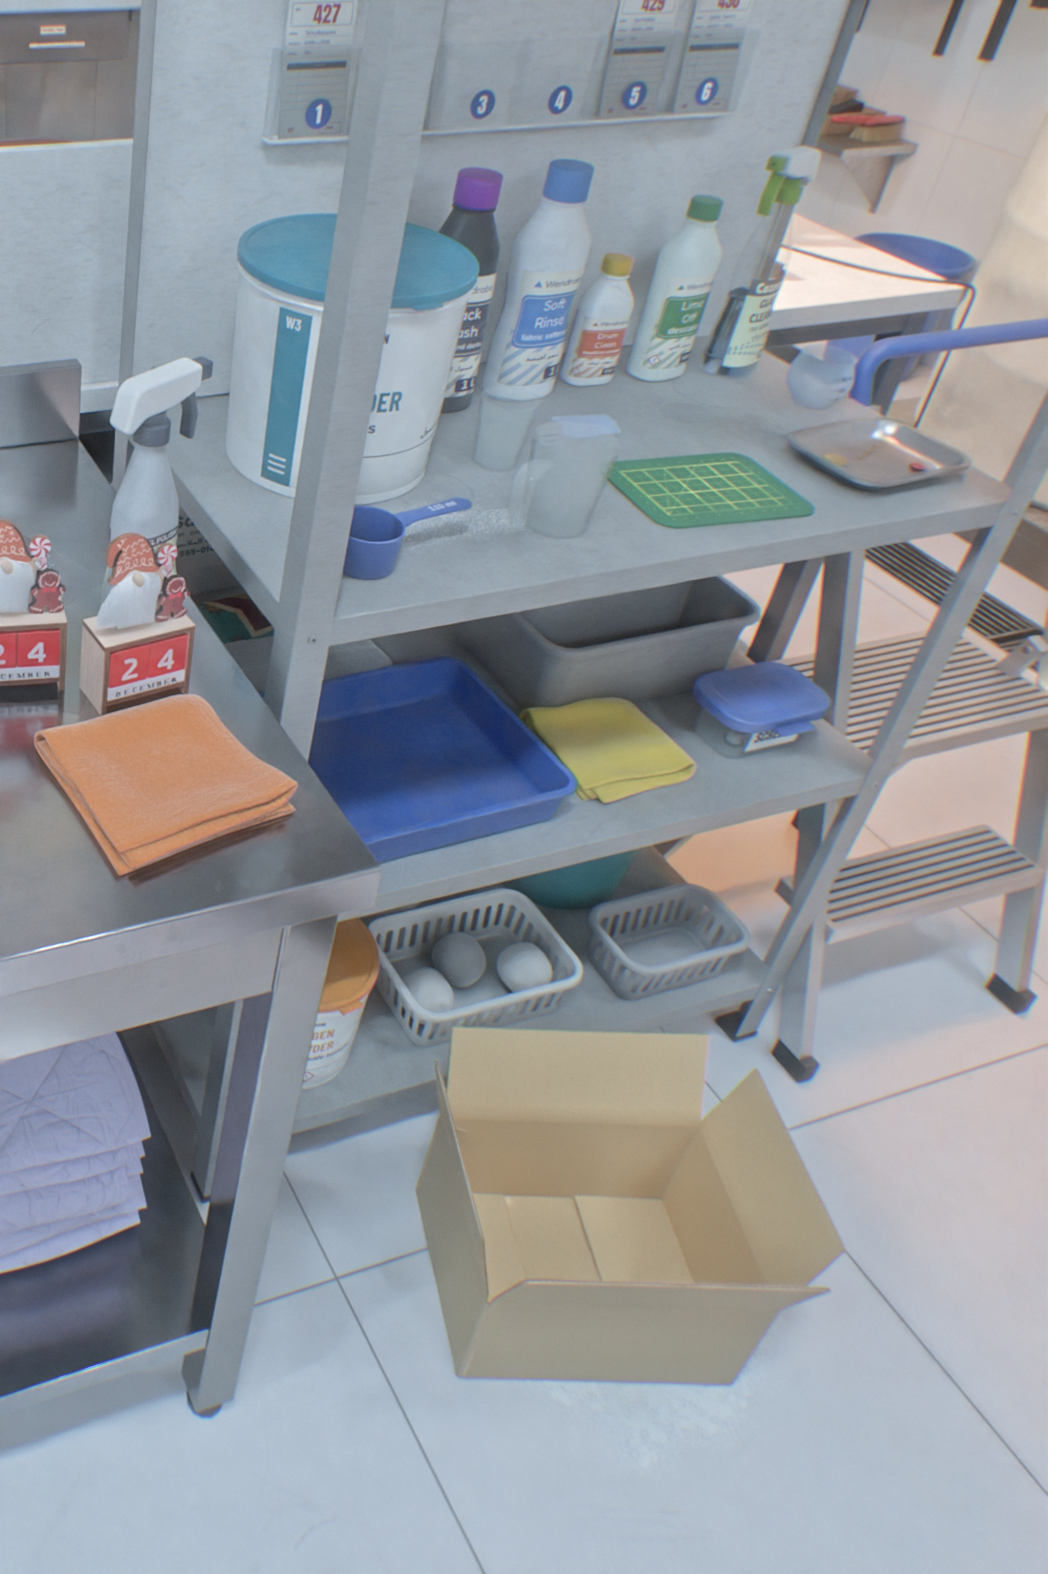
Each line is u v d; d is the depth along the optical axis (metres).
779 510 1.327
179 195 1.353
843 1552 1.349
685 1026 1.883
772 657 2.256
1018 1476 1.413
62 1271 1.365
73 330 1.479
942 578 2.893
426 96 0.899
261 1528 1.350
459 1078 1.551
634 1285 1.293
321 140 1.349
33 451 1.449
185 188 1.351
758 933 2.031
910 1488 1.400
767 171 1.575
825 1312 1.551
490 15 1.351
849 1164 1.712
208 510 1.297
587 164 1.401
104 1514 1.356
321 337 1.019
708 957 1.733
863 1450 1.429
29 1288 1.349
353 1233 1.613
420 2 0.860
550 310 1.462
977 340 1.582
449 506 1.235
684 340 1.553
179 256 1.391
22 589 1.052
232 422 1.356
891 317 1.892
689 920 1.858
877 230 3.923
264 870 0.943
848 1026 1.892
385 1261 1.586
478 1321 1.407
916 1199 1.674
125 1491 1.374
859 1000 1.931
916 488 1.381
